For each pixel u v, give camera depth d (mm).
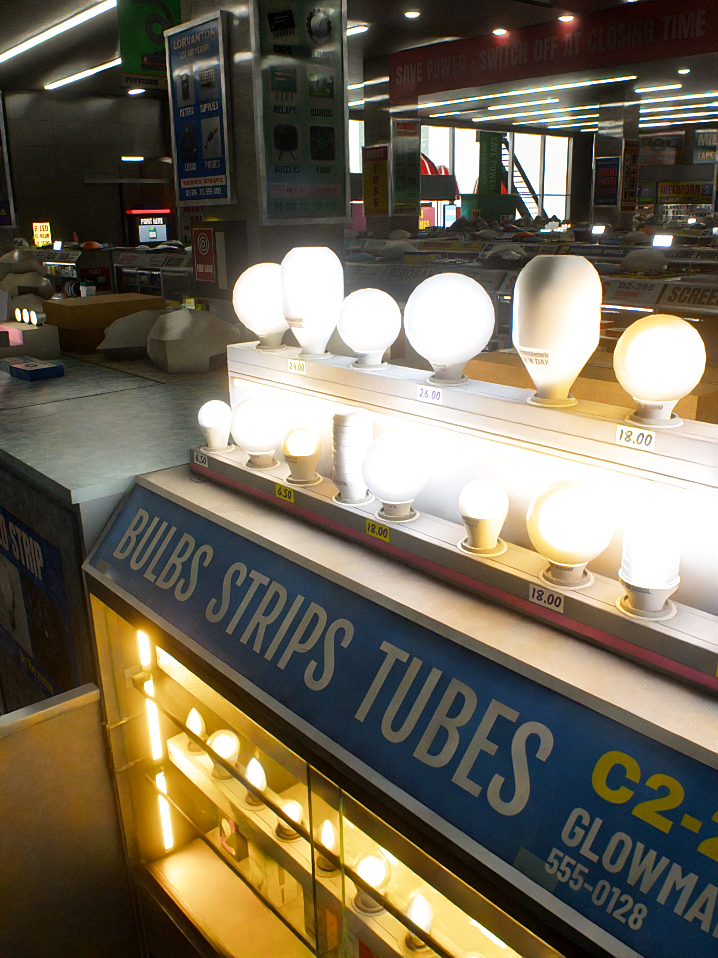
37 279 3430
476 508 951
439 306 1021
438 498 1115
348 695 935
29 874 1467
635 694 763
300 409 1314
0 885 1433
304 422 1314
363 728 901
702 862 641
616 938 652
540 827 734
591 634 850
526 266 927
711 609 838
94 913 1582
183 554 1249
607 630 834
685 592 857
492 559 958
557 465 947
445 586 994
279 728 992
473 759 805
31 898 1481
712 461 803
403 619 939
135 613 1266
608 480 898
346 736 910
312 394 1281
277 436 1287
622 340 851
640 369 830
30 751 1417
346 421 1106
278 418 1283
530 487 988
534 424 963
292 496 1222
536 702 794
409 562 1050
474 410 1031
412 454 1043
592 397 1538
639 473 869
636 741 719
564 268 894
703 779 671
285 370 1323
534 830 735
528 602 908
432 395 1081
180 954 1503
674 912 636
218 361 2391
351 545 1122
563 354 916
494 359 1745
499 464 1018
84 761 1494
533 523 867
